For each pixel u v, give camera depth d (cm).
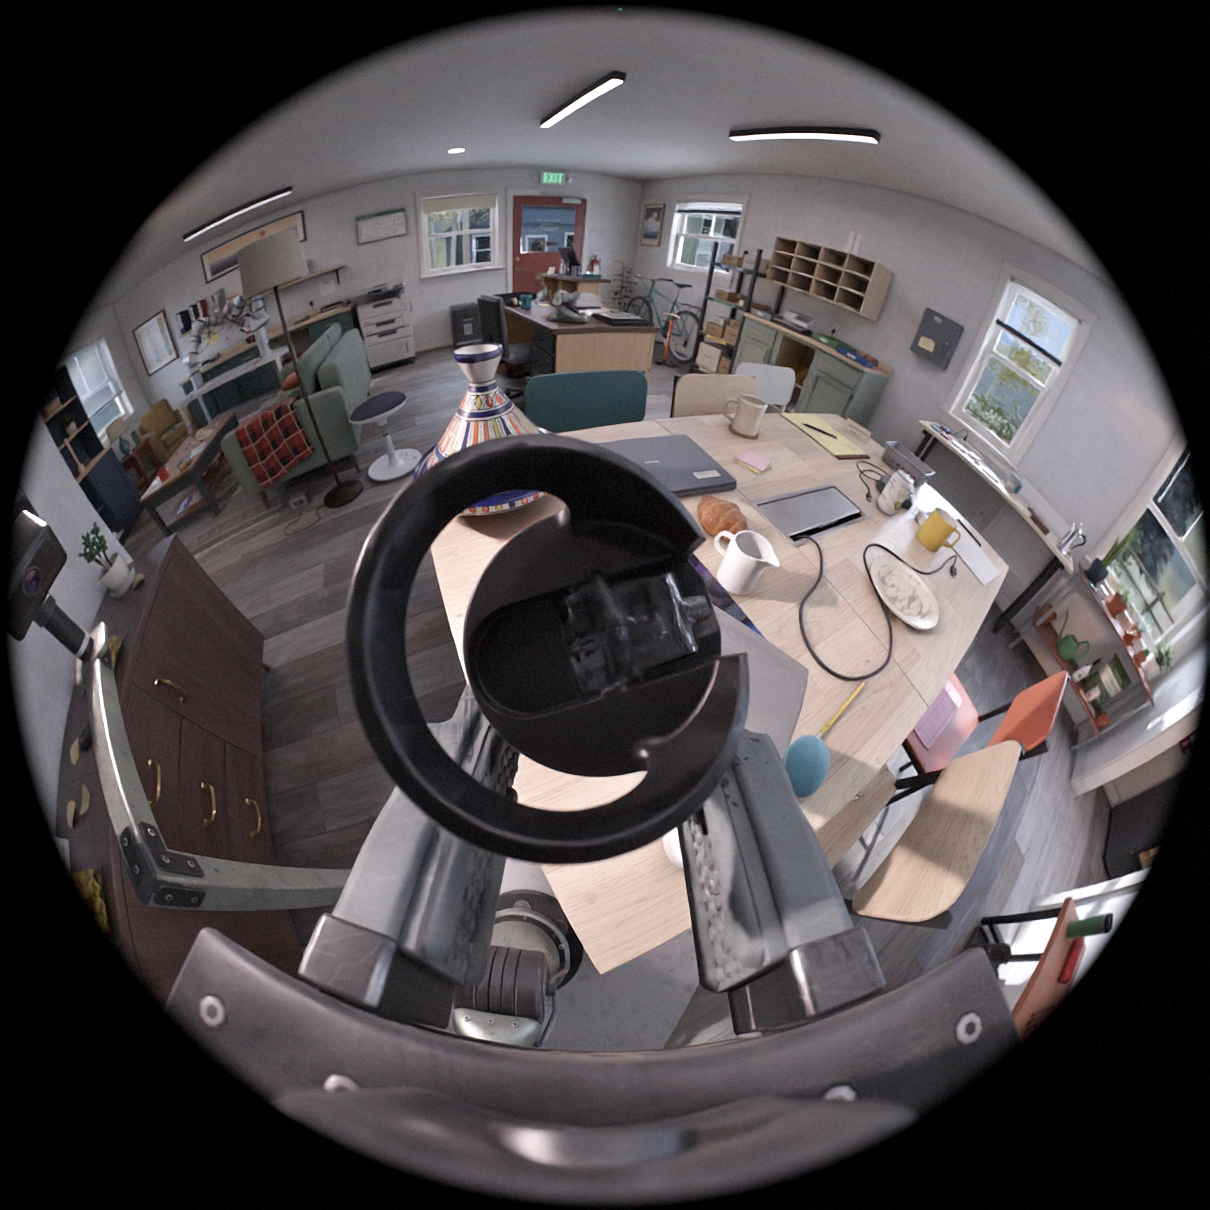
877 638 55.0
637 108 91.0
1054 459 107.5
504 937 30.5
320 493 181.3
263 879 16.1
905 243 123.5
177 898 7.3
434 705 115.2
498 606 6.3
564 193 269.1
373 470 192.3
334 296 255.8
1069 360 67.7
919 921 24.7
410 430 228.8
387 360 314.9
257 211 107.7
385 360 313.6
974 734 117.8
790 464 88.2
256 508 171.1
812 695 47.6
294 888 18.8
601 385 104.2
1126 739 59.6
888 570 65.2
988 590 68.9
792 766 37.4
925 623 56.0
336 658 120.2
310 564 147.0
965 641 56.6
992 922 57.0
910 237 116.8
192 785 45.4
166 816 32.6
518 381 291.9
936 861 31.9
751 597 57.8
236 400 237.3
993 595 68.0
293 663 115.7
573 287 233.6
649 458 76.4
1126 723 65.5
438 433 225.6
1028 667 145.2
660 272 358.6
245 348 203.6
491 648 6.5
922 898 27.6
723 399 120.5
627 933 28.8
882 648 53.7
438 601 141.1
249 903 13.5
